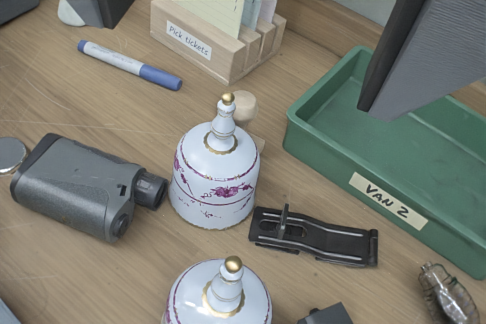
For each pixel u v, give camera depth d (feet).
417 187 1.463
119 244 1.192
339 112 1.636
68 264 1.131
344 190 1.426
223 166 1.126
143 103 1.537
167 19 1.651
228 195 1.154
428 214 1.250
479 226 1.396
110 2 0.219
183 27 1.618
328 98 1.660
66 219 1.135
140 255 1.182
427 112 1.644
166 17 1.648
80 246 1.169
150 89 1.585
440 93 0.179
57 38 1.697
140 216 1.258
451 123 1.603
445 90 0.176
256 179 1.211
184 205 1.226
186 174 1.143
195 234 1.249
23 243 1.145
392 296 1.210
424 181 1.485
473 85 1.581
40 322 1.022
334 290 1.200
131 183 1.172
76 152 1.208
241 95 1.298
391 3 1.669
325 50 1.893
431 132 1.649
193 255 1.207
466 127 1.571
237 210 1.230
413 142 1.598
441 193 1.462
